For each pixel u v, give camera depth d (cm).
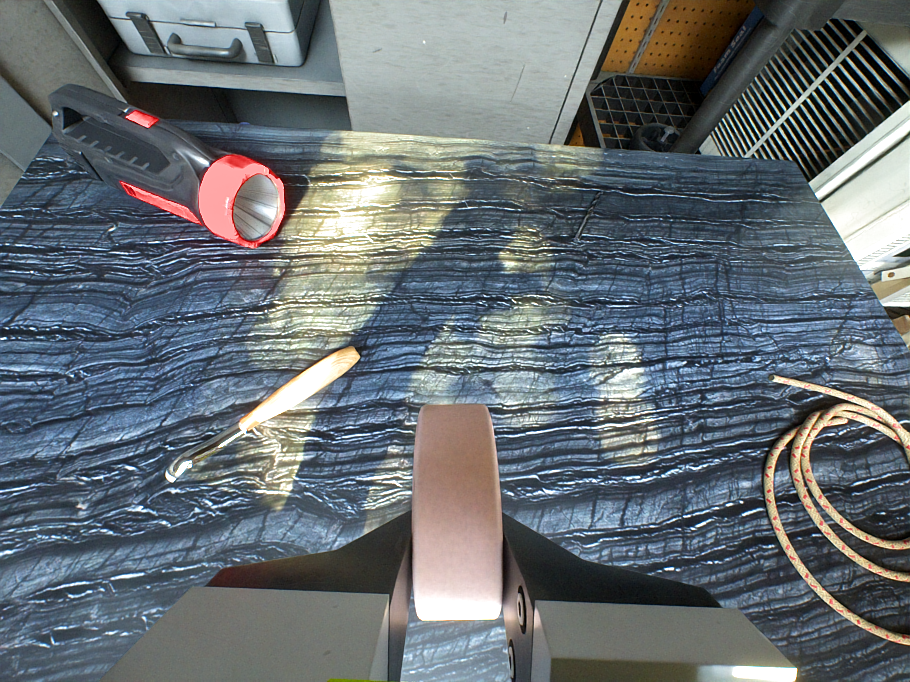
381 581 7.1
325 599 6.3
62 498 30.5
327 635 5.6
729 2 89.3
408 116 70.1
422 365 38.3
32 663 26.1
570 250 46.7
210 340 37.5
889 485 37.1
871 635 31.3
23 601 27.5
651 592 7.1
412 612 29.2
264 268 41.7
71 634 26.9
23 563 28.4
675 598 6.9
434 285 42.7
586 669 5.4
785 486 36.1
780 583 32.4
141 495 31.1
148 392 34.8
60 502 30.4
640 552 32.5
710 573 32.2
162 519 30.5
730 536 33.7
